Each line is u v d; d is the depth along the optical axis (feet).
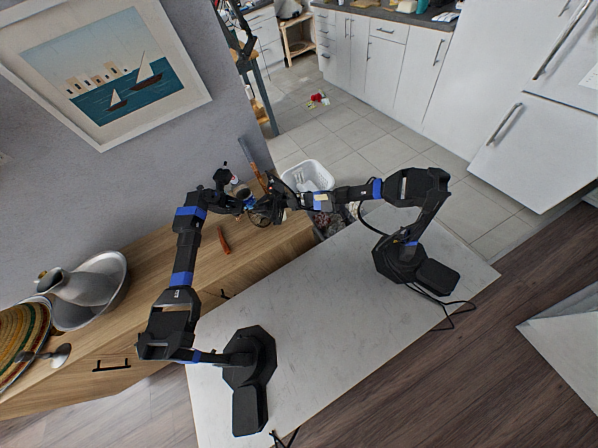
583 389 2.996
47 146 1.966
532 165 4.223
